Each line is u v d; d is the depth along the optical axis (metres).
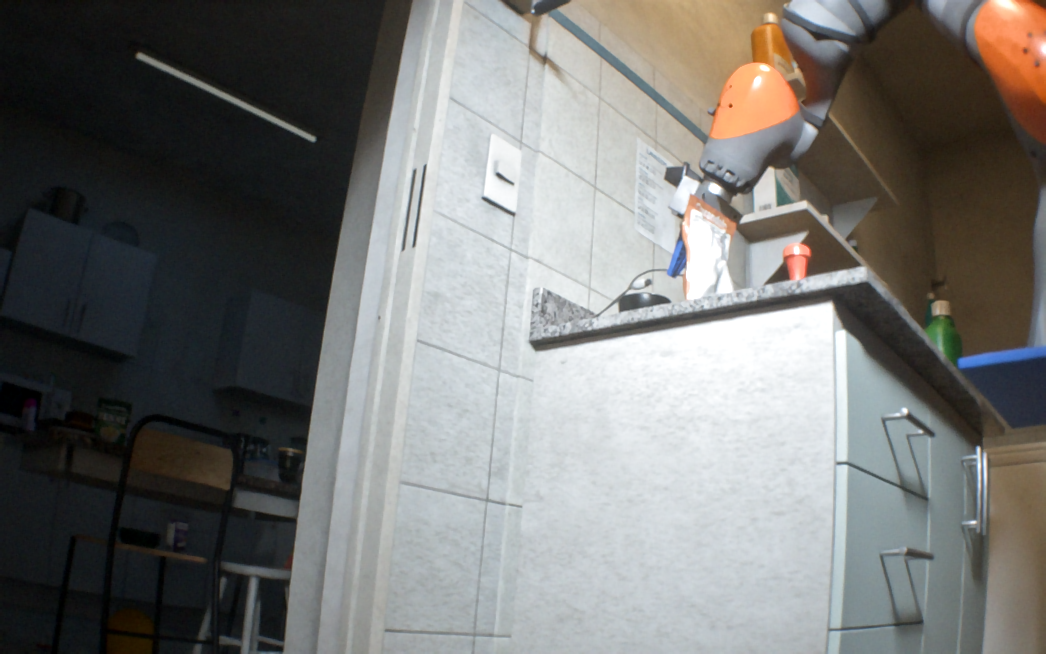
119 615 2.649
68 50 3.721
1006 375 0.747
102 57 3.801
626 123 1.661
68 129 4.534
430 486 1.164
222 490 2.692
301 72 3.938
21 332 4.192
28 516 3.645
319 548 1.579
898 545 1.088
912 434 1.151
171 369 4.927
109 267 4.392
